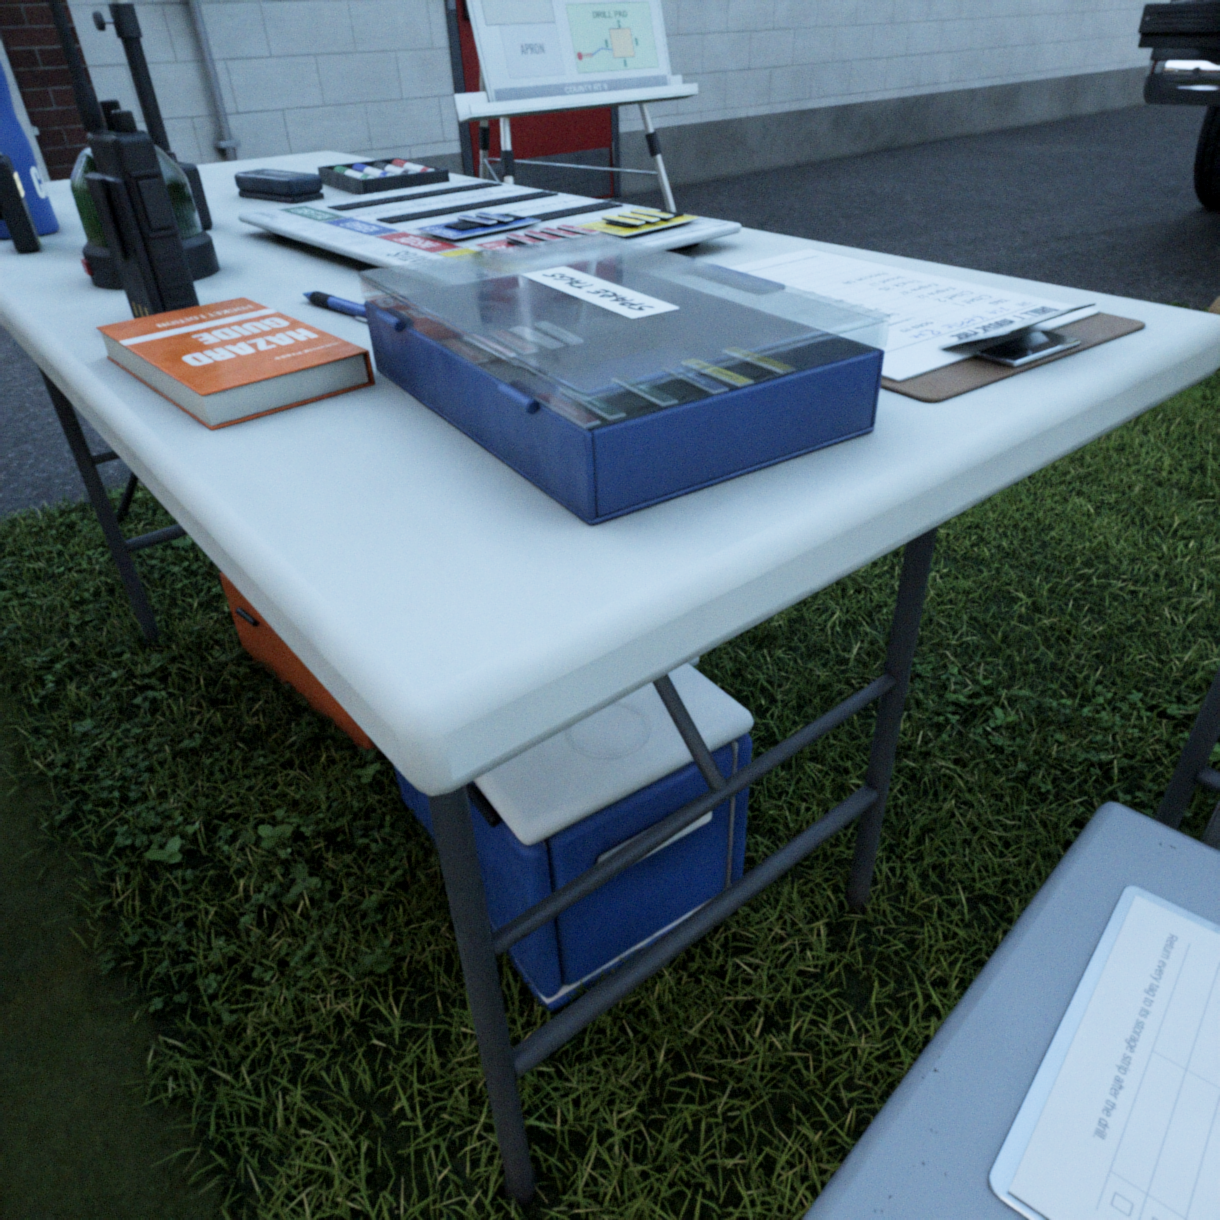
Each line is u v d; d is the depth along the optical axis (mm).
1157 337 597
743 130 5827
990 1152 441
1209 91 3489
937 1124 452
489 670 317
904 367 548
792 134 6112
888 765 966
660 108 5358
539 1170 863
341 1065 956
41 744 1402
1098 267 3672
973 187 5332
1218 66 3441
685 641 370
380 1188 854
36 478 2244
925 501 451
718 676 1494
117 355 606
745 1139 881
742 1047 959
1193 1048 476
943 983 1015
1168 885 569
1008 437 485
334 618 347
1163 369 579
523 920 670
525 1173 817
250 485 447
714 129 5676
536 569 371
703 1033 974
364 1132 898
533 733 333
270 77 4000
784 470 444
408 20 4267
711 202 5187
